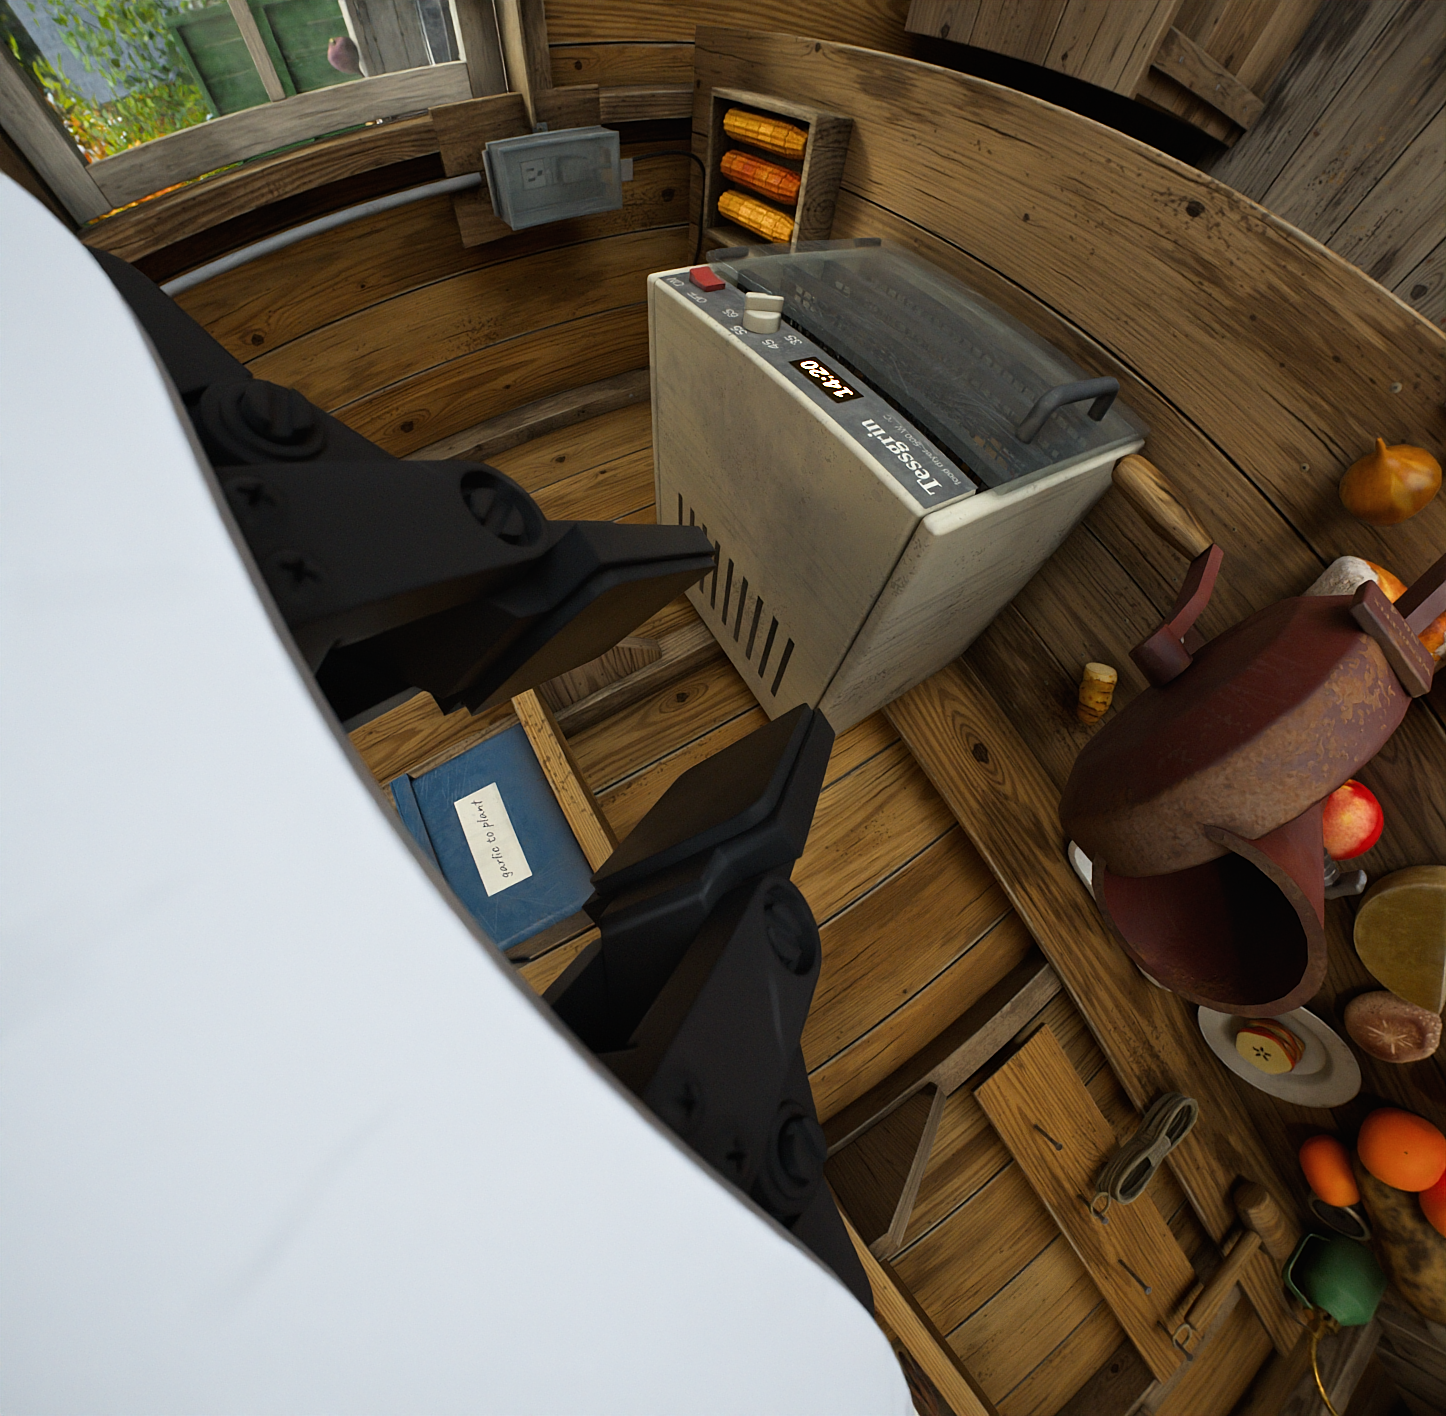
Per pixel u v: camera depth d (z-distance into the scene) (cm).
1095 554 41.2
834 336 28.7
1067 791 20.4
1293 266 17.1
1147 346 27.5
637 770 64.2
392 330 59.7
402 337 61.6
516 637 5.3
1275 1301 31.6
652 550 6.1
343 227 44.1
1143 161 20.1
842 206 42.2
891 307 33.5
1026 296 33.4
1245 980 13.1
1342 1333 28.3
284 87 144.6
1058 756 56.9
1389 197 33.7
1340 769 9.7
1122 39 28.7
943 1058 47.5
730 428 35.6
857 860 61.6
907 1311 24.3
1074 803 18.7
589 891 37.5
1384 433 17.2
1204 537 20.9
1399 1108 25.1
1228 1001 13.2
